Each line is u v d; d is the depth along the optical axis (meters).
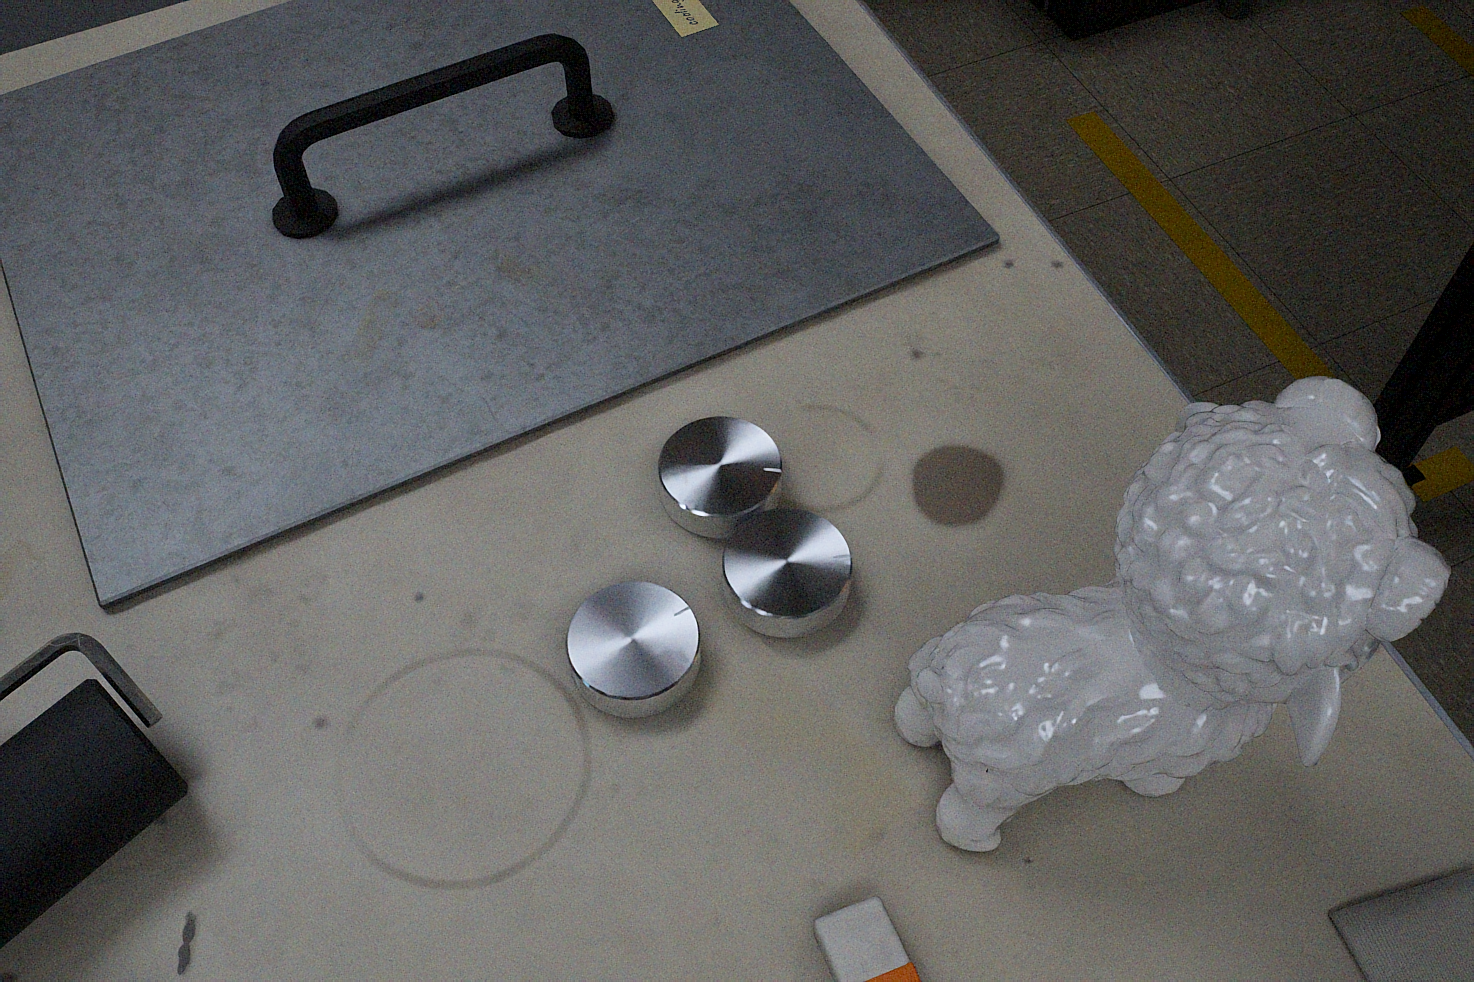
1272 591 0.316
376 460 0.509
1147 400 0.530
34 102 0.625
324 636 0.474
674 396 0.532
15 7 0.899
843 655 0.469
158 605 0.481
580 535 0.497
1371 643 0.328
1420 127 1.799
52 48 0.656
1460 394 1.262
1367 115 1.811
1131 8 1.894
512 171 0.595
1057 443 0.519
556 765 0.447
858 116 0.614
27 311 0.552
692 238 0.572
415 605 0.481
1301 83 1.848
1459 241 1.680
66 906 0.420
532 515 0.502
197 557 0.485
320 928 0.417
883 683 0.463
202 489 0.502
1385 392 1.283
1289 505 0.317
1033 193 1.727
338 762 0.448
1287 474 0.322
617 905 0.421
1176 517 0.329
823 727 0.454
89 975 0.409
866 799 0.440
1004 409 0.528
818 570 0.470
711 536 0.494
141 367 0.535
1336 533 0.315
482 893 0.423
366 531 0.498
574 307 0.550
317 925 0.417
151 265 0.565
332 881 0.425
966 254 0.569
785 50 0.640
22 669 0.420
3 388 0.537
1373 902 0.415
